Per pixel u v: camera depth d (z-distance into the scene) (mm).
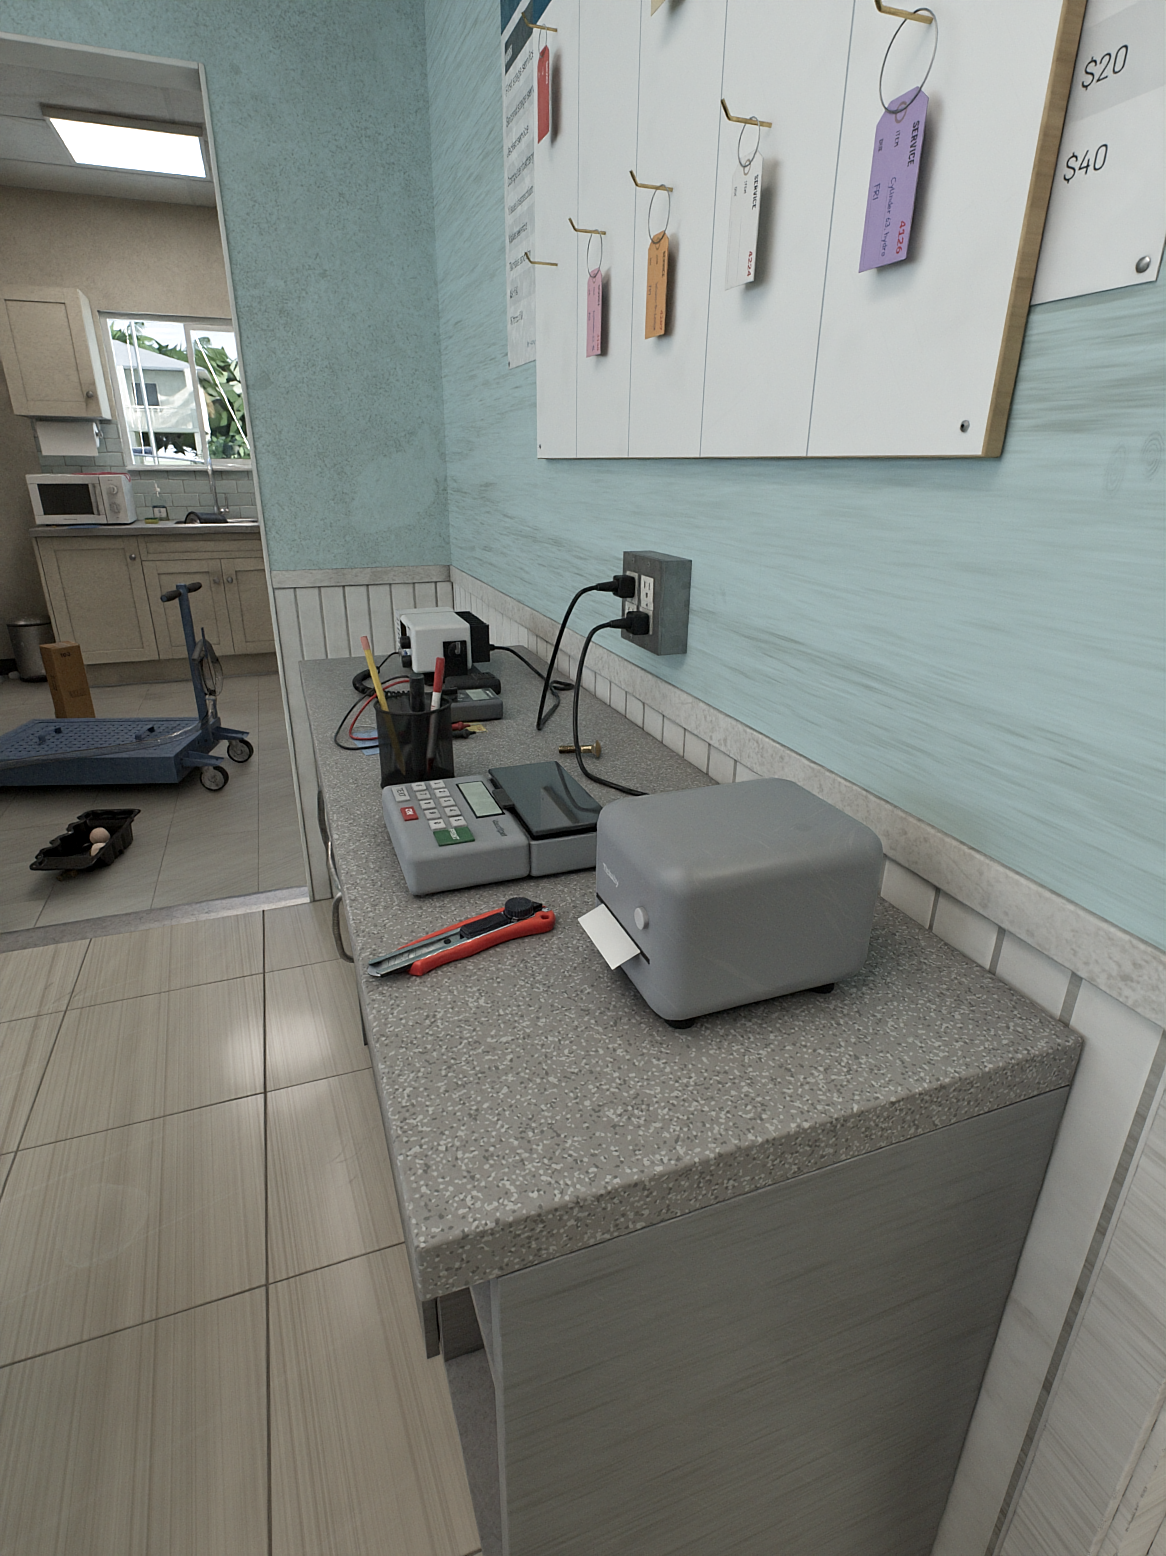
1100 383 472
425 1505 1036
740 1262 483
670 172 859
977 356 527
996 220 502
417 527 2175
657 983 510
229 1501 1038
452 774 931
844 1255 520
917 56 542
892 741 674
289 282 1882
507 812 755
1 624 4877
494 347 1606
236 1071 1768
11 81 3035
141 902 2439
